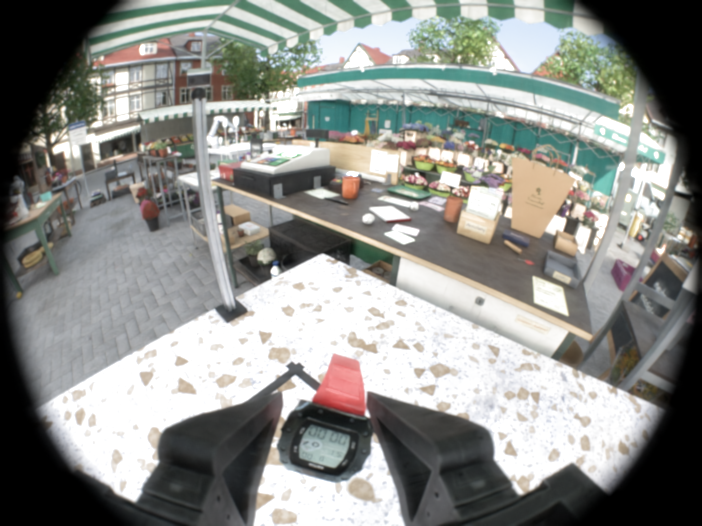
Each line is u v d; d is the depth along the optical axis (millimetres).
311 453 100
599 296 2014
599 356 1303
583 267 2611
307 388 405
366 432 98
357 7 1234
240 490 64
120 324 1388
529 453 275
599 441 246
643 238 4514
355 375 127
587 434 269
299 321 550
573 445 261
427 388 413
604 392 336
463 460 53
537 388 388
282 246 1875
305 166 1206
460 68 2914
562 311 488
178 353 428
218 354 445
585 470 210
